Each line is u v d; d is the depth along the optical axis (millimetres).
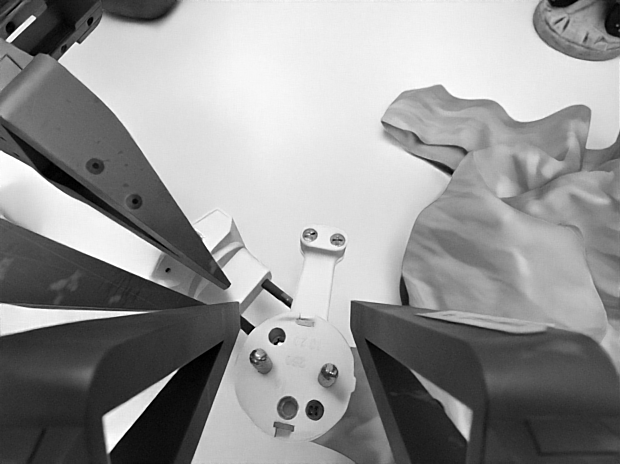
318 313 144
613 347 187
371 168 249
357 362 168
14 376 51
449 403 175
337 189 243
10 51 100
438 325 71
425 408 90
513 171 220
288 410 122
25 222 237
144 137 263
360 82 280
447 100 262
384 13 312
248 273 164
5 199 244
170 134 263
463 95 273
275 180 246
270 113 270
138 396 194
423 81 280
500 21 305
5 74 98
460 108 258
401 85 278
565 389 52
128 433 84
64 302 95
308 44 298
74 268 97
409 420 87
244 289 161
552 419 51
